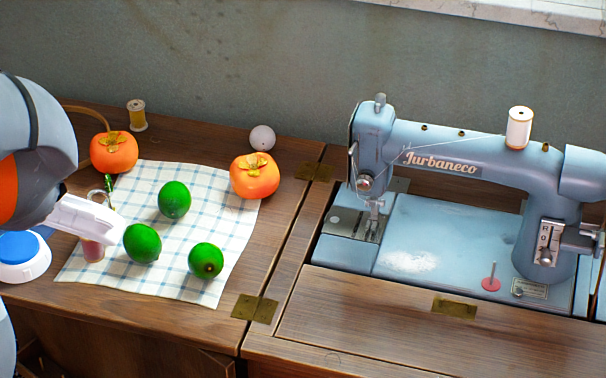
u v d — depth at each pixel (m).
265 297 1.366
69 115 1.683
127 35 1.668
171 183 1.471
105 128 1.654
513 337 1.308
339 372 1.270
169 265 1.413
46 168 0.969
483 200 1.510
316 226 1.471
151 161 1.587
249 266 1.411
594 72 1.459
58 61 1.751
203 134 1.639
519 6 1.395
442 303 1.353
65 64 1.751
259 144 1.576
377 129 1.301
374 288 1.376
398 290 1.373
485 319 1.332
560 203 1.287
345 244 1.433
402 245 1.430
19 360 1.716
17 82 0.897
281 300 1.361
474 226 1.458
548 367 1.270
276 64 1.618
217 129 1.649
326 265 1.410
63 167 0.979
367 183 1.330
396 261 1.405
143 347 1.447
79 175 1.564
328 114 1.655
